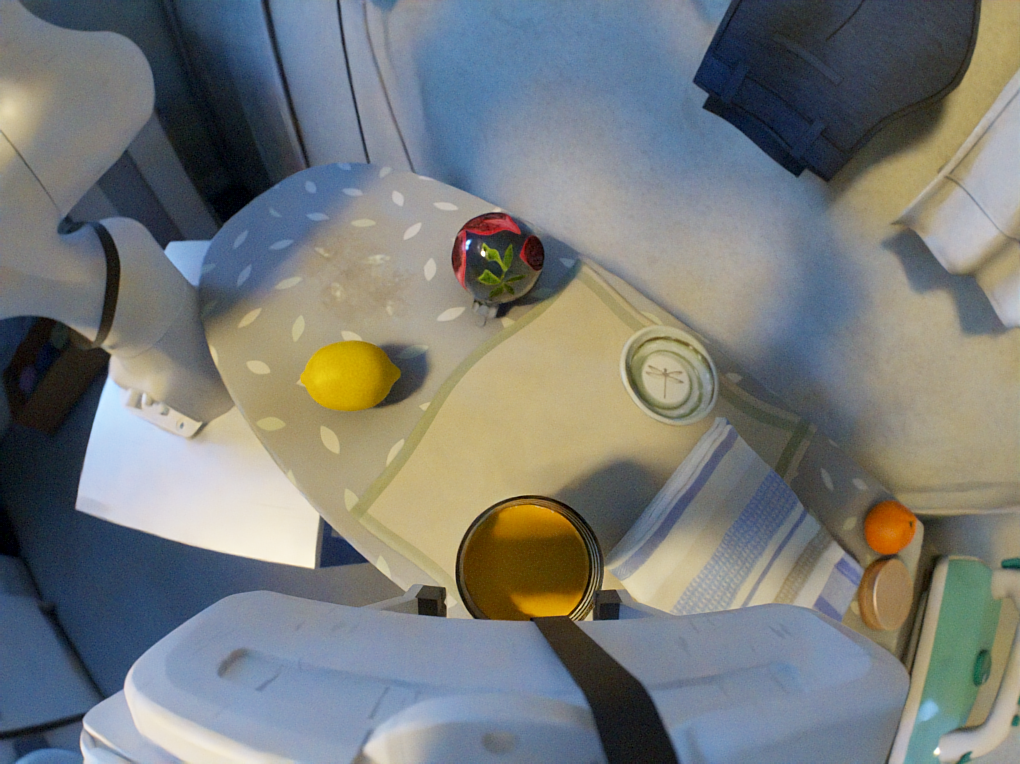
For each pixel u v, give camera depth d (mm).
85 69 96
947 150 221
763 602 283
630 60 347
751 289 487
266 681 66
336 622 97
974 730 171
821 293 423
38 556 646
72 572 691
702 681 79
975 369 332
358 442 288
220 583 865
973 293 286
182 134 1030
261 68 680
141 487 324
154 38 654
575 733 52
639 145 427
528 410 325
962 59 126
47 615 562
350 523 264
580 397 339
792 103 233
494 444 308
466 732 52
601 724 52
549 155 512
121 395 346
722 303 536
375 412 300
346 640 89
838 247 368
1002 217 165
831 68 194
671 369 356
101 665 609
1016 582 234
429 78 503
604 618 145
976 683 211
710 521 301
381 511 272
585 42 354
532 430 319
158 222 772
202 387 341
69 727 327
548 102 444
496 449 307
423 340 332
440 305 349
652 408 333
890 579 301
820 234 372
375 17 443
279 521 356
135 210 682
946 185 198
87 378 921
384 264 355
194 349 312
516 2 347
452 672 82
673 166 423
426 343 332
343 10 451
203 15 592
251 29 575
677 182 437
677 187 442
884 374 435
